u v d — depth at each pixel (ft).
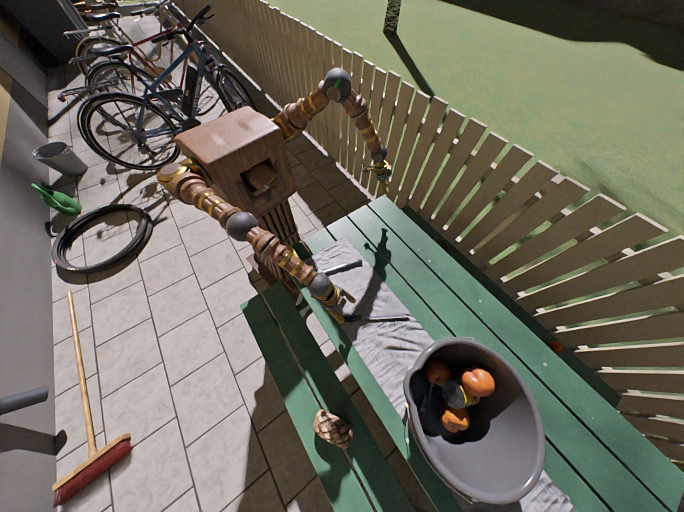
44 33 10.845
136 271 5.697
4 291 4.462
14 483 3.264
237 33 9.774
